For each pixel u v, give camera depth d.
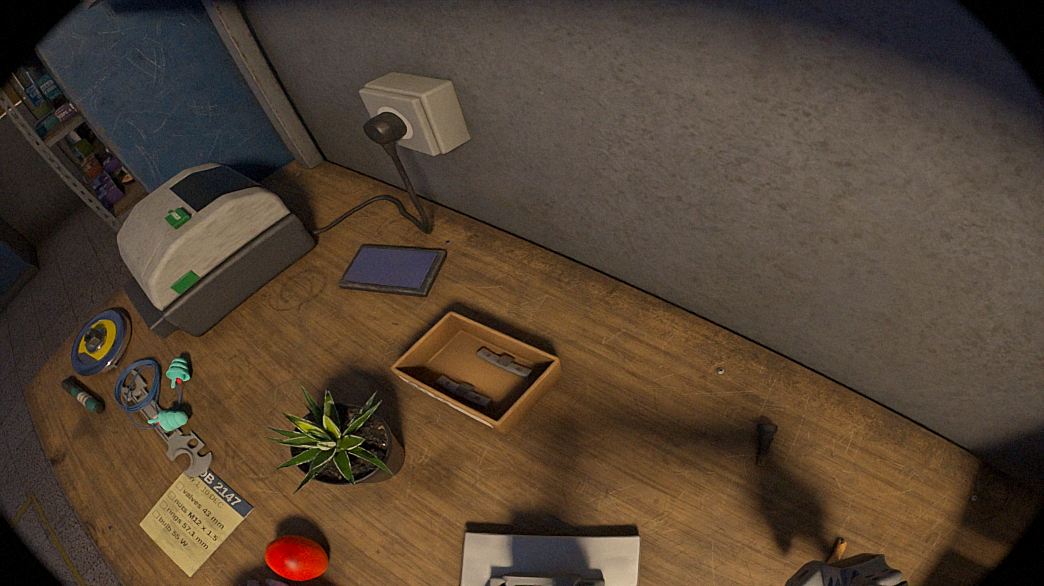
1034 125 0.134
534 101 0.387
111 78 0.468
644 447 0.427
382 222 0.650
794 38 0.202
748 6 0.199
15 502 1.210
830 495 0.364
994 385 0.288
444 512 0.408
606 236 0.509
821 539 0.338
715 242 0.410
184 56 0.538
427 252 0.586
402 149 0.607
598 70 0.316
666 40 0.257
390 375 0.505
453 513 0.407
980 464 0.337
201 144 0.677
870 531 0.330
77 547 1.100
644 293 0.531
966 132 0.174
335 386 0.504
